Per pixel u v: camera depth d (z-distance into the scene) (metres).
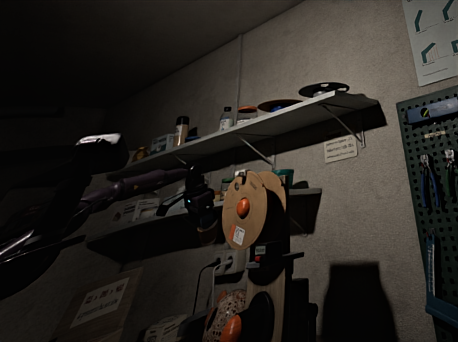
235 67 2.149
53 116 2.931
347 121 1.495
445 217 1.109
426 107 1.239
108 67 2.437
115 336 1.409
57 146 2.905
